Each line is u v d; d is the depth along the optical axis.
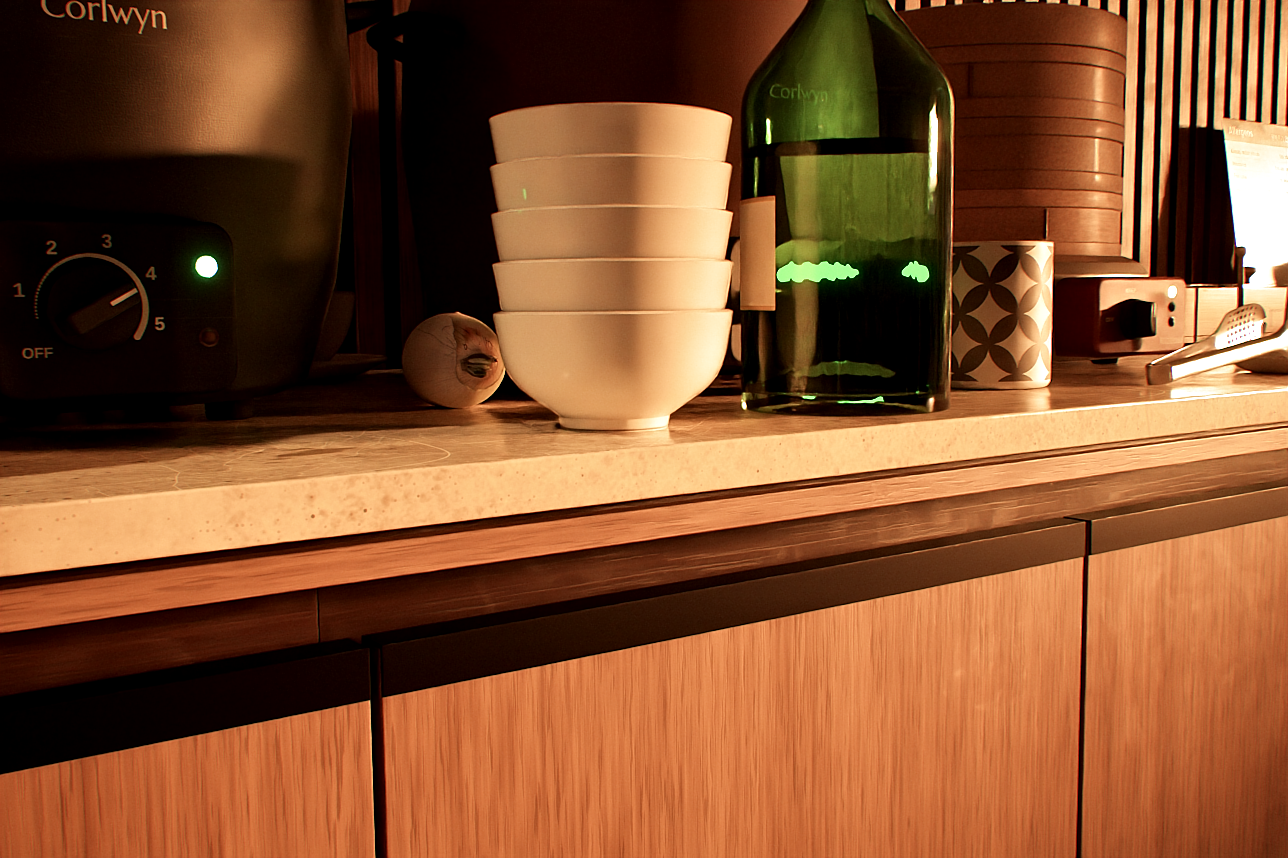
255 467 0.494
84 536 0.420
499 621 0.546
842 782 0.668
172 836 0.469
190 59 0.587
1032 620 0.749
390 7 1.157
